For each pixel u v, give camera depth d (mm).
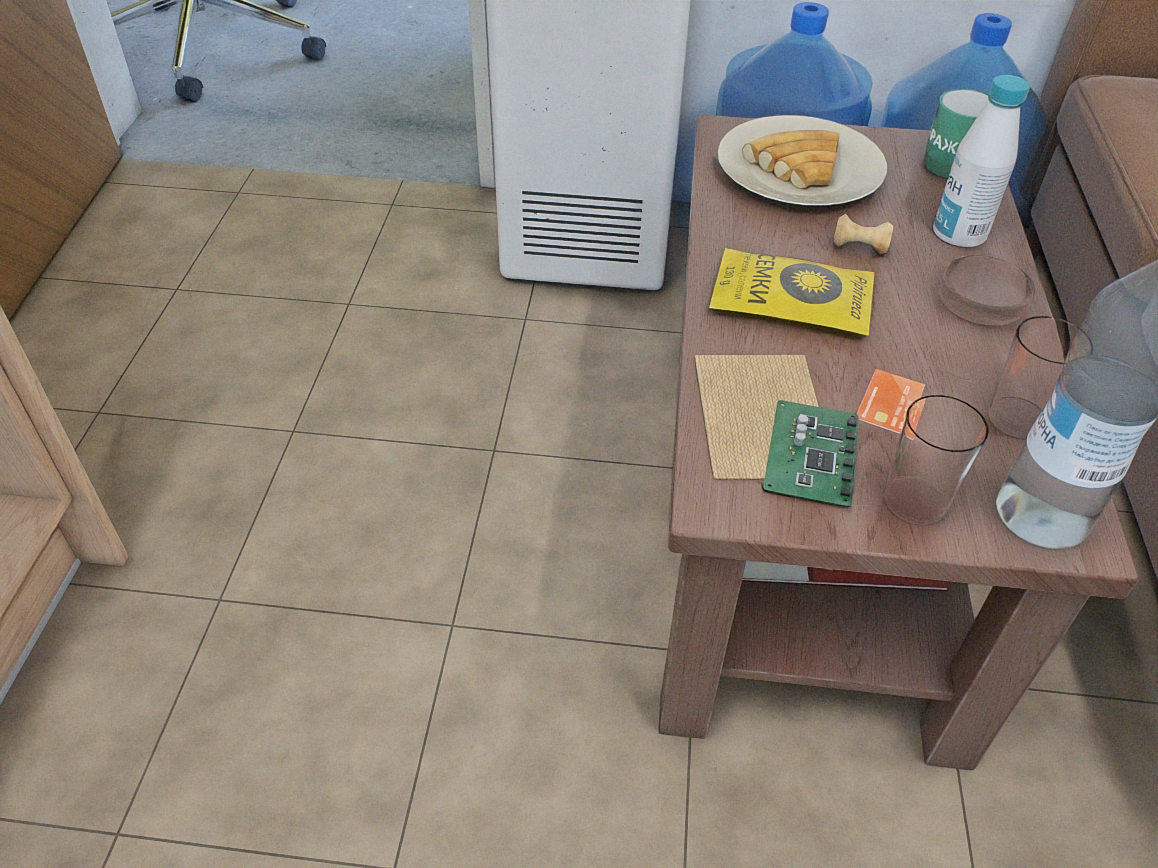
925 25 1780
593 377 1720
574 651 1345
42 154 1876
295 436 1615
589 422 1645
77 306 1837
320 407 1662
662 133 1625
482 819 1186
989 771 1234
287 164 2181
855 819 1191
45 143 1885
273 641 1351
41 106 1866
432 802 1199
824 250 1256
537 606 1395
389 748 1246
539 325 1814
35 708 1279
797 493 971
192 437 1611
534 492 1539
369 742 1252
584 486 1548
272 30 2634
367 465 1574
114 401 1666
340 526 1489
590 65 1557
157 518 1495
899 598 1242
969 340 1139
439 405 1668
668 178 1686
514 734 1261
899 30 1791
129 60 2508
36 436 1234
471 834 1173
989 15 1615
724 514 958
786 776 1227
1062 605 979
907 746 1256
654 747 1251
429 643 1351
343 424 1635
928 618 1223
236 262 1934
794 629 1210
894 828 1184
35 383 1189
